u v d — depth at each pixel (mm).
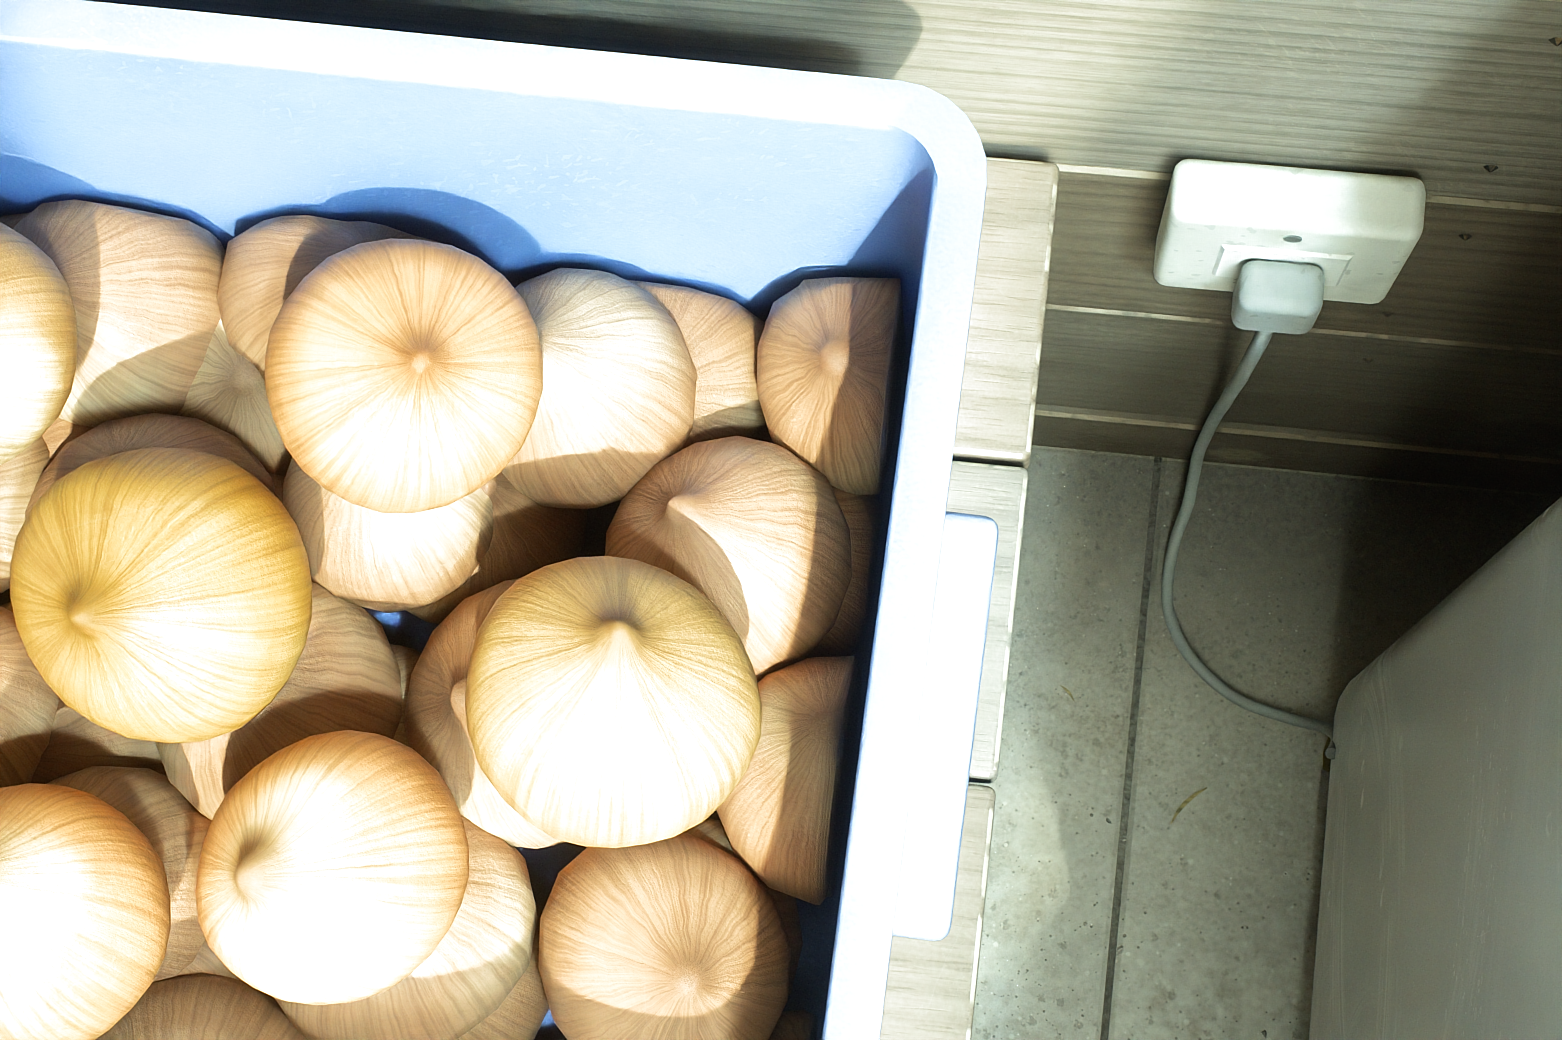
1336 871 1167
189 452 718
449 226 795
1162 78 803
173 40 690
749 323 807
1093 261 1000
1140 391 1171
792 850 740
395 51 684
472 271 717
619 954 729
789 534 753
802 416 769
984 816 822
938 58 808
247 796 693
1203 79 800
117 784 765
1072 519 1303
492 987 751
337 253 724
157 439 780
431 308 703
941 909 634
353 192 776
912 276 770
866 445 764
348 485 713
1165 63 790
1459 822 881
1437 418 1178
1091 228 960
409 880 680
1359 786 1123
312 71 686
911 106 669
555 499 784
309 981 684
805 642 770
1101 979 1260
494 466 724
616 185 738
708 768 680
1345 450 1243
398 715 778
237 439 801
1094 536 1300
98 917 684
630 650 667
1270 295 874
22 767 773
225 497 703
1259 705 1272
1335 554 1289
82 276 783
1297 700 1277
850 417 760
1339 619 1282
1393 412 1155
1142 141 861
